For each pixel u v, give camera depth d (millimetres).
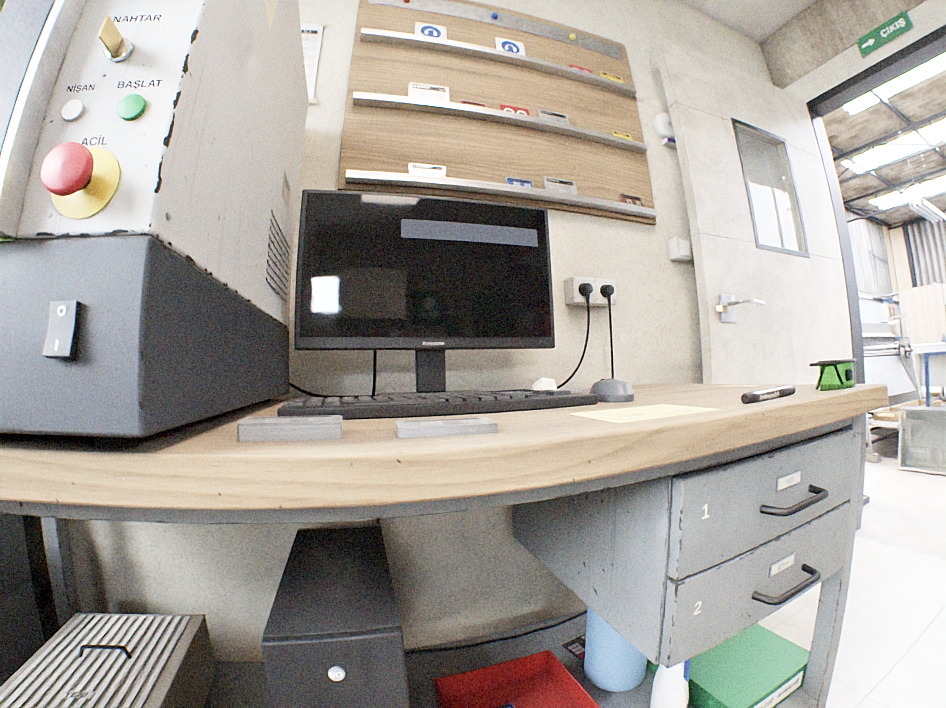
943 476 1673
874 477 1938
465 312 817
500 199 1085
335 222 754
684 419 370
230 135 355
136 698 402
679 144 1221
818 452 484
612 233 1207
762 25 1558
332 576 541
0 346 180
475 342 820
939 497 1432
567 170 1161
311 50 963
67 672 403
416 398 536
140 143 219
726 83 1307
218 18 267
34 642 524
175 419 260
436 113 1052
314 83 960
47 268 195
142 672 458
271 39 446
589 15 1297
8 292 184
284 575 529
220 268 366
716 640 402
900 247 8240
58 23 184
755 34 1629
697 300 1296
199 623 627
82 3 201
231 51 314
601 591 521
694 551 396
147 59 222
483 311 829
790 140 1384
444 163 1046
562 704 614
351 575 548
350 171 934
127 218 215
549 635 853
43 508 221
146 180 220
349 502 265
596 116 1221
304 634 391
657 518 426
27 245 190
